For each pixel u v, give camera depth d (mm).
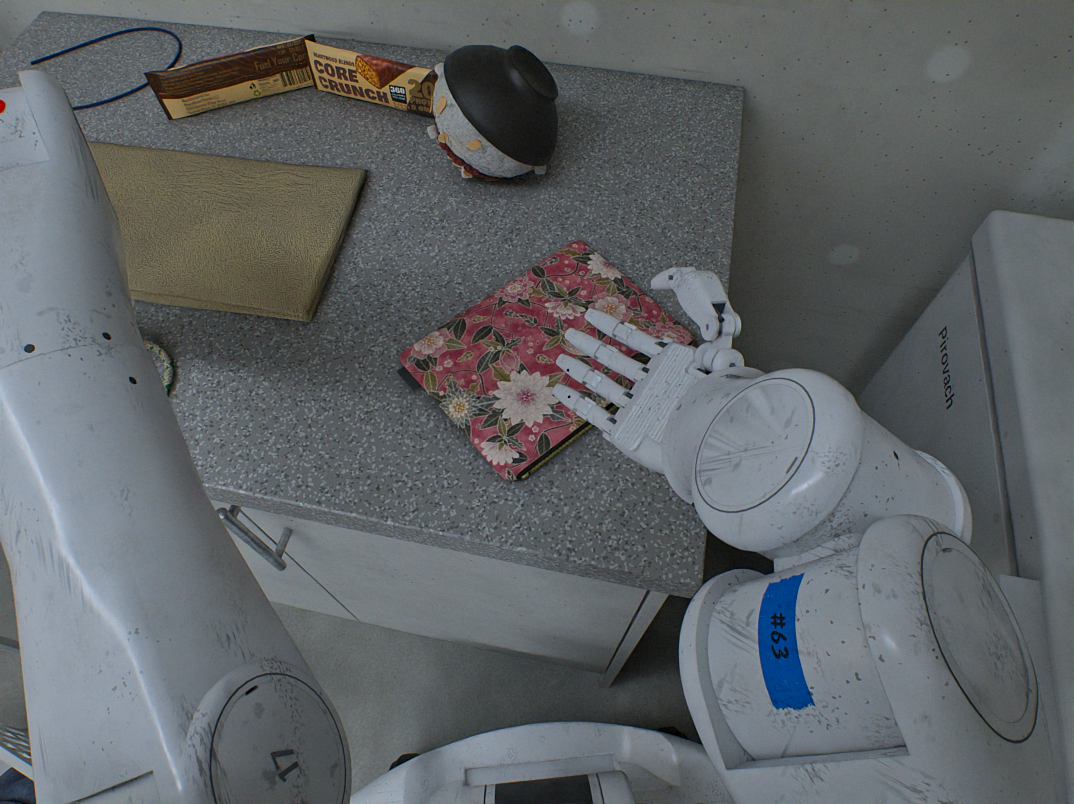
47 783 251
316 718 289
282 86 780
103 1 867
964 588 216
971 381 751
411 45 838
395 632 1371
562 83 796
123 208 690
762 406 273
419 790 913
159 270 646
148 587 257
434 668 1336
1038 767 199
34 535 258
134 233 673
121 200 696
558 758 970
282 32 858
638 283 646
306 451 561
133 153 734
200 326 626
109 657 245
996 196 847
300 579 1009
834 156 849
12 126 292
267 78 765
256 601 298
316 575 958
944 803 182
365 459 557
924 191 864
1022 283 706
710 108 771
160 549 268
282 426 573
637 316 607
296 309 621
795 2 701
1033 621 554
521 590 786
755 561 1436
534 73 643
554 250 667
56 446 264
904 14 687
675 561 513
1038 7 652
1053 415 628
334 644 1360
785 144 850
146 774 239
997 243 742
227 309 630
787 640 226
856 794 198
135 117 776
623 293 621
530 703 1303
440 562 754
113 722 240
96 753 241
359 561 830
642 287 643
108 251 308
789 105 803
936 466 288
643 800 893
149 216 684
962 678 190
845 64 746
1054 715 518
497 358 585
